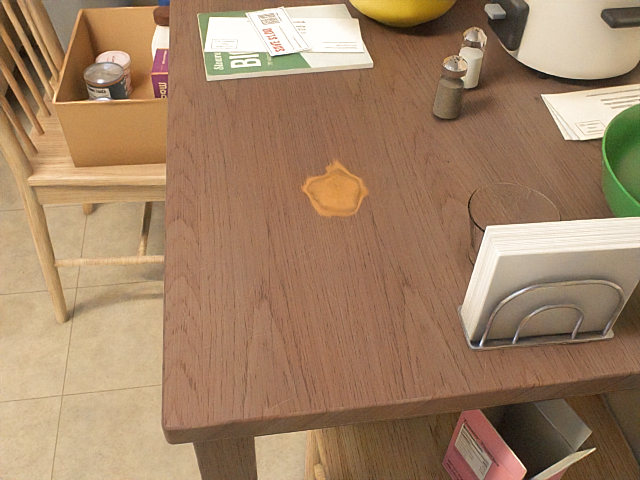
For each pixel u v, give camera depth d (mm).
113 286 1635
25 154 1215
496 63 1008
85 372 1462
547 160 847
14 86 1231
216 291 677
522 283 582
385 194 790
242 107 904
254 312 660
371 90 944
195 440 589
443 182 809
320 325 652
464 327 652
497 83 969
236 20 1052
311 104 915
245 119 885
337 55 992
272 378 608
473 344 638
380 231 746
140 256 1430
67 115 1163
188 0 1115
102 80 1262
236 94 925
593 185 816
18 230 1757
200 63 978
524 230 573
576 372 624
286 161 827
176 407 584
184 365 614
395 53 1018
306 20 1060
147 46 1452
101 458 1325
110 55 1384
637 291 697
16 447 1334
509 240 564
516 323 627
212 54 982
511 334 639
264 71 954
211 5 1105
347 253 721
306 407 589
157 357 1496
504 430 856
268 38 1015
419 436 892
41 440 1346
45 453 1327
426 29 1074
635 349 645
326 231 743
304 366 618
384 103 922
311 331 647
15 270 1660
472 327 629
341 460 864
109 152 1234
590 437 899
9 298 1598
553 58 941
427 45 1038
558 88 966
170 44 1013
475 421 741
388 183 804
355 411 594
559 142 874
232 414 581
